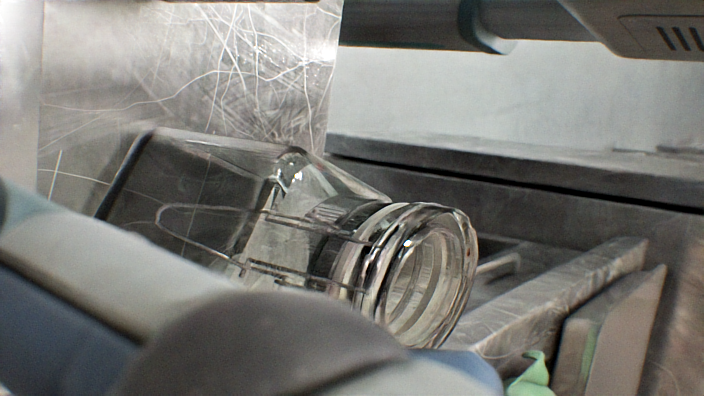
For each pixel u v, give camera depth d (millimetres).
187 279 50
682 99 6021
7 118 118
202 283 50
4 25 114
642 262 963
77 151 178
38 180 171
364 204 164
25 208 59
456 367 84
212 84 212
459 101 2336
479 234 1075
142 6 184
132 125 191
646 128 5027
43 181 172
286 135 247
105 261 52
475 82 2406
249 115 229
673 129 5996
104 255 53
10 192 58
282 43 234
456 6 572
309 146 260
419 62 2049
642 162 1243
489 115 2576
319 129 263
